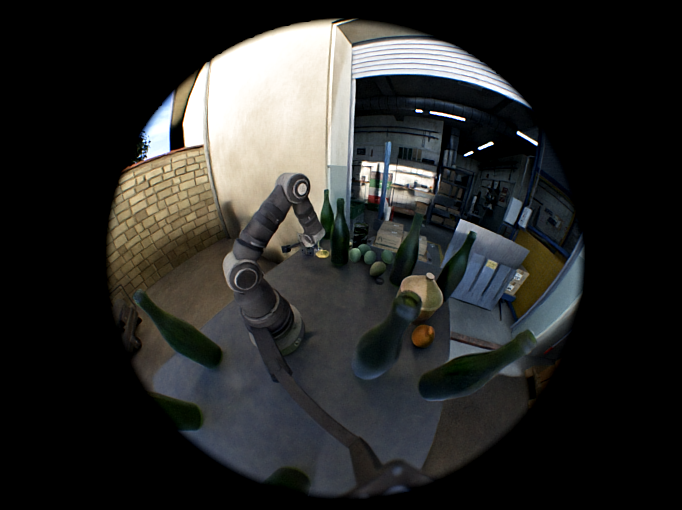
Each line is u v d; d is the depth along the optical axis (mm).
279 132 761
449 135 2311
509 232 2486
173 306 953
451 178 2590
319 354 327
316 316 428
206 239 2117
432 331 301
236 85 522
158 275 1191
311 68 373
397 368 293
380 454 113
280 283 538
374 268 568
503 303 1199
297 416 187
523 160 1273
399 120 2480
